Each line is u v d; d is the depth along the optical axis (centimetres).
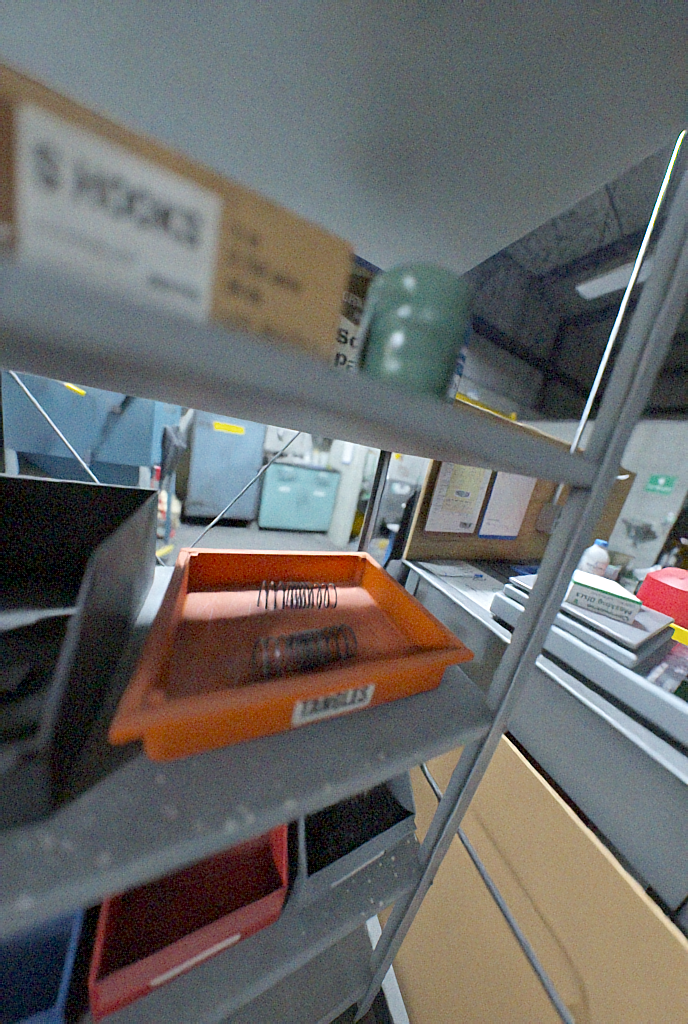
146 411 139.8
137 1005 27.3
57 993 26.8
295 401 13.1
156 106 31.6
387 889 39.2
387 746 28.3
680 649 46.0
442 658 33.3
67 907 15.9
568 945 33.6
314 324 19.3
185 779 22.1
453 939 47.0
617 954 29.8
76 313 9.1
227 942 31.1
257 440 282.5
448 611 66.0
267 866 38.9
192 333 10.7
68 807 19.0
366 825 43.4
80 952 26.8
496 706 34.8
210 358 11.2
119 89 30.4
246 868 38.3
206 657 34.2
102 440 135.7
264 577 53.9
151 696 21.5
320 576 59.3
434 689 37.1
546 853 37.5
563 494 105.0
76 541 41.2
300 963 32.3
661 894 30.5
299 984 47.5
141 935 31.2
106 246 14.3
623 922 29.9
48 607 36.2
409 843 44.8
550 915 35.8
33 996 26.4
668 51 19.9
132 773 21.7
